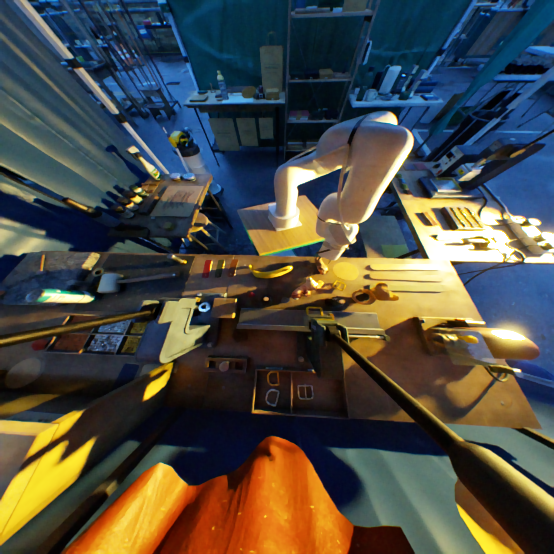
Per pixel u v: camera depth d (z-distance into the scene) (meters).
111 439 0.257
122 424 0.275
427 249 0.667
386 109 1.953
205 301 0.474
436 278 0.508
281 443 0.266
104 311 0.483
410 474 0.290
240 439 0.354
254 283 0.517
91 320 0.177
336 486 0.264
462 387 0.376
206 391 0.383
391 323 0.449
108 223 0.767
